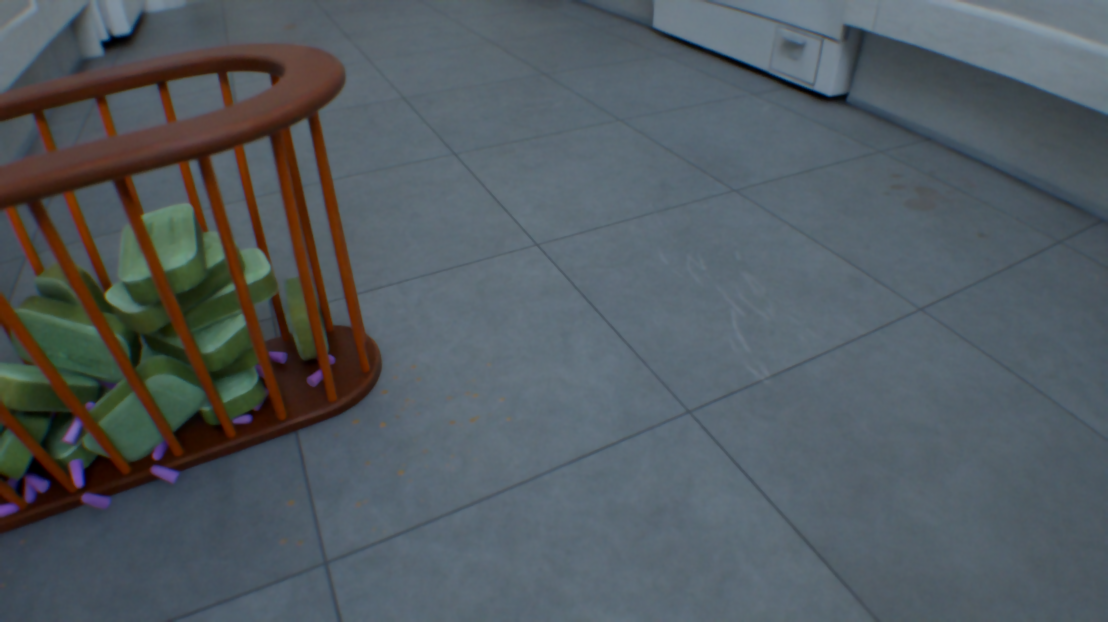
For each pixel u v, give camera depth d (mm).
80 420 401
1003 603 374
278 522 436
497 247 736
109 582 391
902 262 703
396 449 491
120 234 776
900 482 458
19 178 280
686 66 1329
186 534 425
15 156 990
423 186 869
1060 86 744
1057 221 785
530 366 568
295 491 458
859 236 750
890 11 942
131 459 456
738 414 518
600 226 774
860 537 421
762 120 1066
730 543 421
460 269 698
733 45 1313
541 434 502
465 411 523
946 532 420
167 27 1839
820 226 770
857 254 717
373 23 1714
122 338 439
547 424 511
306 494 456
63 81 421
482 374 560
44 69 1235
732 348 585
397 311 636
